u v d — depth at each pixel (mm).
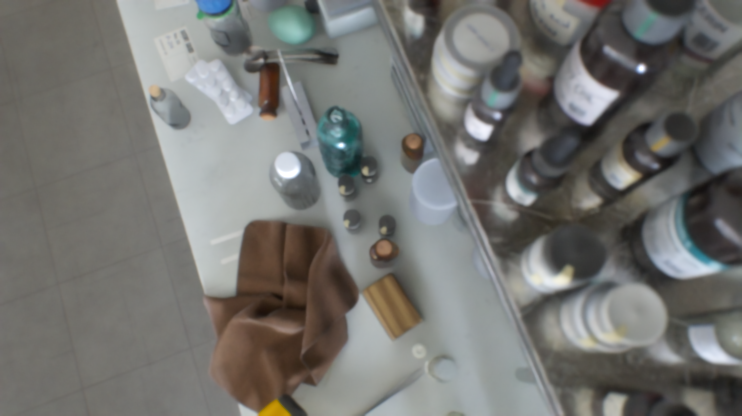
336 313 764
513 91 366
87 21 1921
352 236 813
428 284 795
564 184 436
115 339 1651
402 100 863
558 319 410
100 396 1610
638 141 372
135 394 1612
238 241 811
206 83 856
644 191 434
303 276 785
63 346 1646
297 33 846
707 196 325
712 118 418
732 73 460
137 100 1846
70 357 1638
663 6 313
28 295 1683
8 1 1941
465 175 438
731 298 413
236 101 854
